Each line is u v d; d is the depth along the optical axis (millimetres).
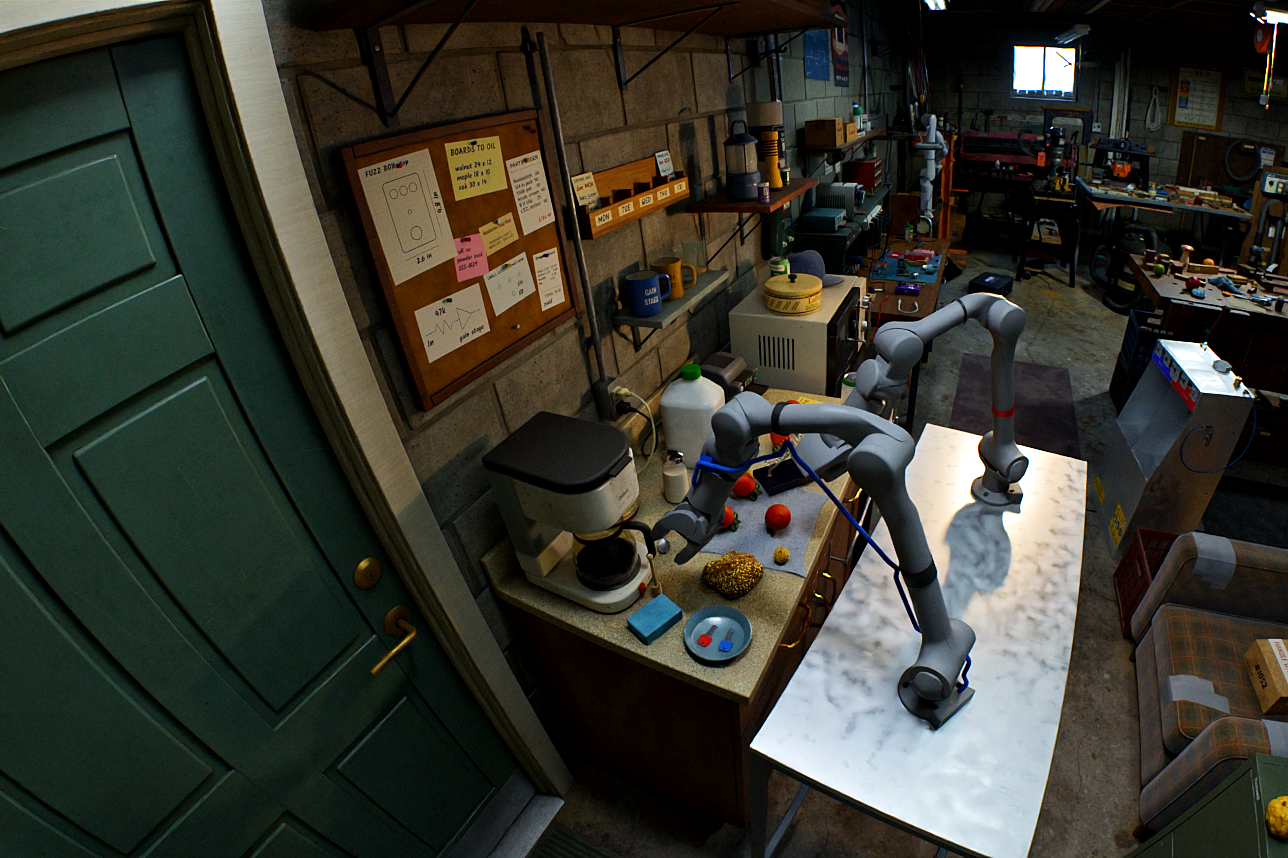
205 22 490
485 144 920
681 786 1301
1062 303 4158
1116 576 1812
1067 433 2676
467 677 1157
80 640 511
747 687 873
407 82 772
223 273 644
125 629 562
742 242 2010
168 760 607
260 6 531
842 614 953
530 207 1049
